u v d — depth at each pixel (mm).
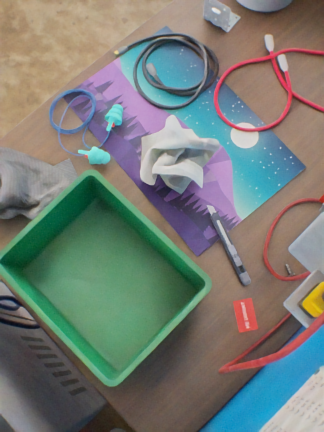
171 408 724
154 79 878
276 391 545
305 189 817
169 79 877
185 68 883
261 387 633
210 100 864
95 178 739
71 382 1212
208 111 858
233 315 762
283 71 882
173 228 801
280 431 394
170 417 720
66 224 796
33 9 1953
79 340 713
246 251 790
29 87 1846
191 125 851
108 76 882
